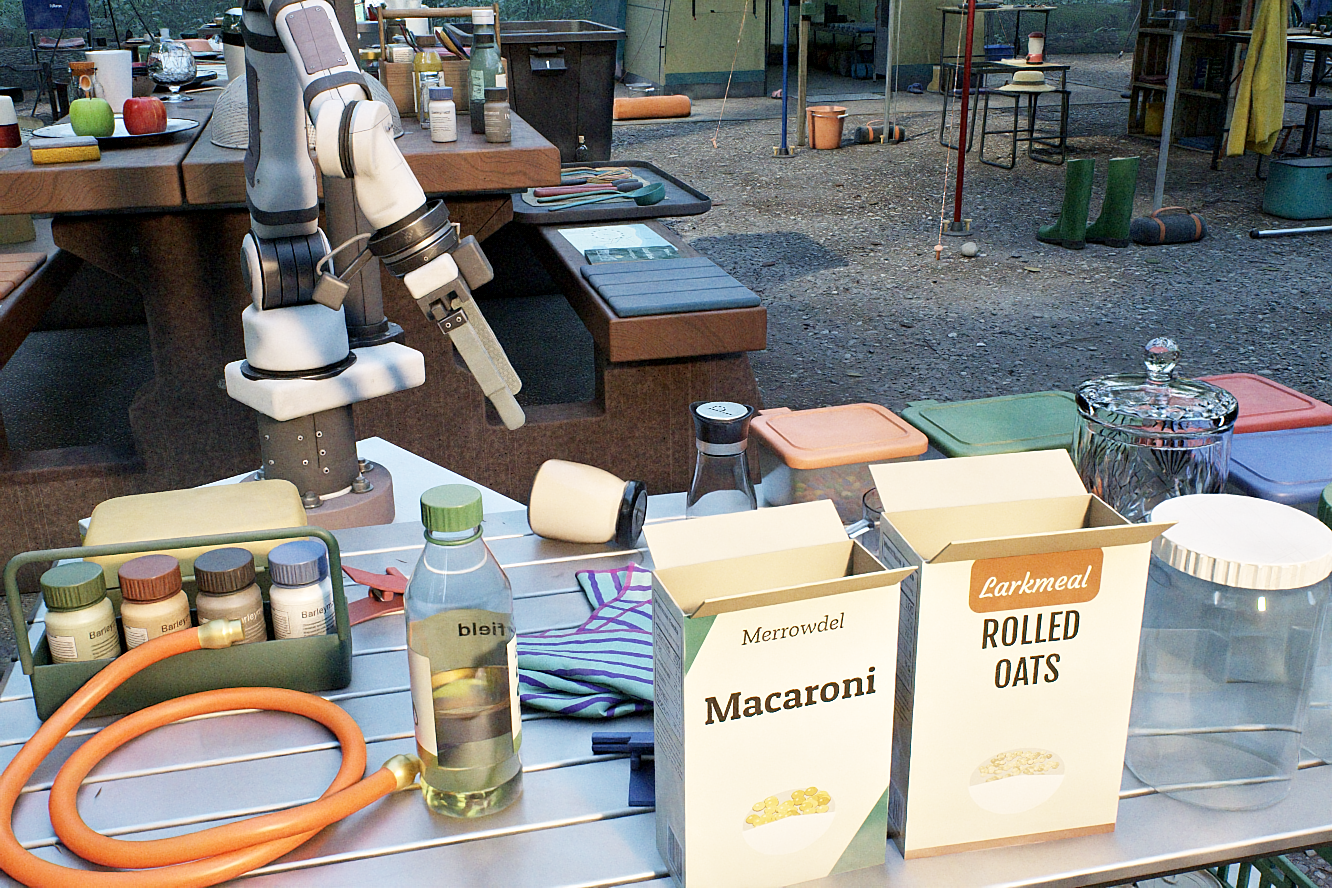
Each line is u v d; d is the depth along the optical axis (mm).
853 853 744
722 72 11036
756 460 2743
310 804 767
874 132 8471
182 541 874
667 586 711
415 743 873
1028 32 16637
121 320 4243
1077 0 17926
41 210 2071
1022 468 780
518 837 780
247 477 1467
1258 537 766
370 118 996
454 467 2590
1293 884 1244
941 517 755
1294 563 734
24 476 2400
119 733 868
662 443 2679
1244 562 737
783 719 697
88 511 2449
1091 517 772
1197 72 8033
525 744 870
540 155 2225
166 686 909
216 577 908
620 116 9763
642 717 899
